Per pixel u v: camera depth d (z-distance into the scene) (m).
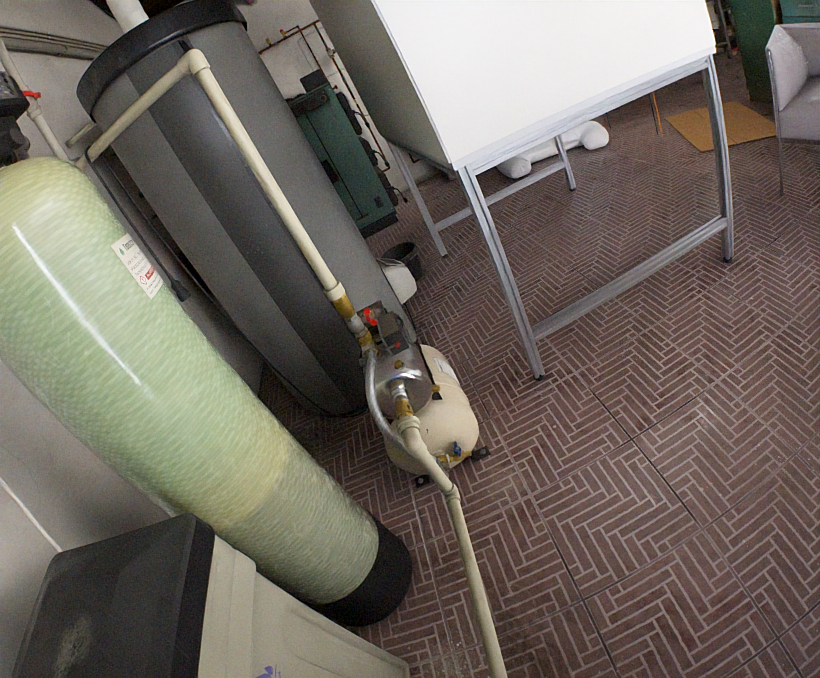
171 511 0.633
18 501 0.535
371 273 1.650
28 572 0.604
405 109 1.146
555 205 2.379
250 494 0.668
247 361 2.295
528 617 0.781
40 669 0.276
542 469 1.109
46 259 0.449
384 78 1.179
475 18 0.842
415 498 1.238
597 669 0.600
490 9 0.835
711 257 1.388
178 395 0.588
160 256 1.899
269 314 1.462
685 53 0.919
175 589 0.372
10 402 0.800
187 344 0.631
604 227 1.943
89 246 0.504
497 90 0.927
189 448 0.595
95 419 0.516
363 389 1.664
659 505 0.836
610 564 0.789
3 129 0.464
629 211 1.942
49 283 0.453
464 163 1.007
